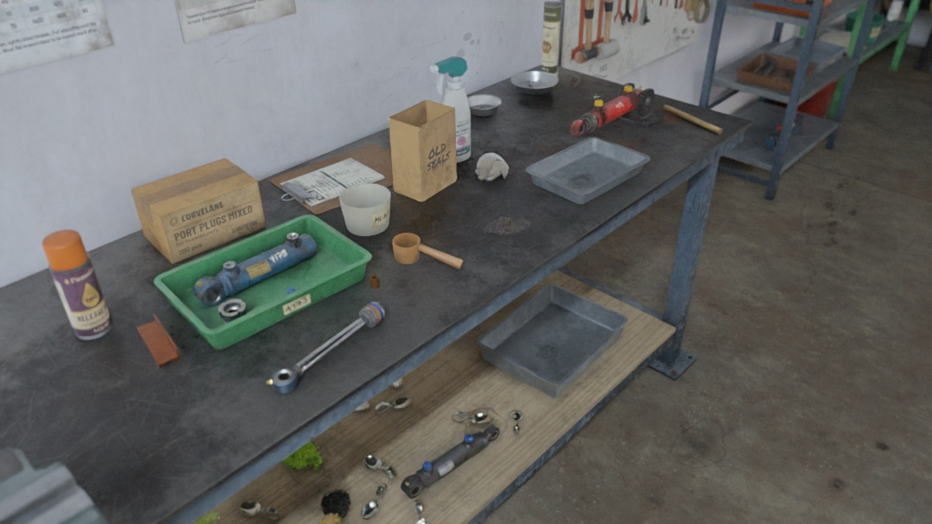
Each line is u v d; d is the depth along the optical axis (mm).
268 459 1156
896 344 2661
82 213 1599
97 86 1521
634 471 2202
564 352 2365
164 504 1042
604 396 2227
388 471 1983
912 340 2678
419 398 2208
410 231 1638
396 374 1321
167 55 1604
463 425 2117
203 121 1728
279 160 1932
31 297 1451
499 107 2214
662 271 3055
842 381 2507
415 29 2107
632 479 2177
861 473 2186
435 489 1932
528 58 2542
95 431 1157
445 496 1913
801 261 3103
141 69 1574
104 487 1068
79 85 1494
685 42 3271
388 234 1628
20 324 1381
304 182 1825
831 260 3107
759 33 3922
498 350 2377
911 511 2074
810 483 2158
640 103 2073
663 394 2466
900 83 4762
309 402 1204
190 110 1693
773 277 3011
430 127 1674
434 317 1384
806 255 3140
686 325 2763
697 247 2311
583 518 2068
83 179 1573
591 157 1921
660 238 3265
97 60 1501
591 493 2138
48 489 853
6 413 1192
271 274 1473
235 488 1126
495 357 2293
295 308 1385
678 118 2131
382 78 2086
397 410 2169
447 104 1827
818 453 2250
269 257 1466
